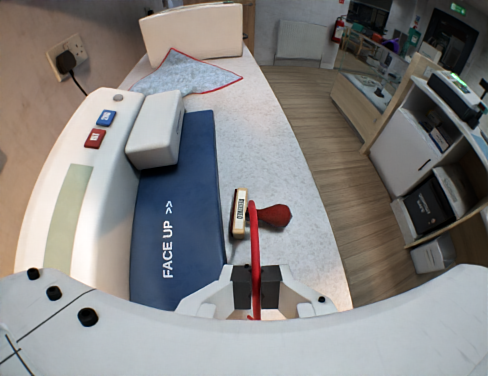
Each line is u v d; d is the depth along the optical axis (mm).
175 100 234
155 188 210
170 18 387
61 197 115
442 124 896
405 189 1014
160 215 191
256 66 506
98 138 163
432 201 804
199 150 244
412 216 995
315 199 252
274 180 270
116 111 199
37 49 135
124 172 183
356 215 1162
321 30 1967
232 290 70
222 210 243
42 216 95
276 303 70
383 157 1225
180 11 375
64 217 109
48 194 108
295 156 296
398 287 830
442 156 671
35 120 181
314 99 1977
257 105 377
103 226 131
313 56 2365
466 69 1004
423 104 909
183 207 197
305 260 204
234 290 70
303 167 283
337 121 1751
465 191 607
